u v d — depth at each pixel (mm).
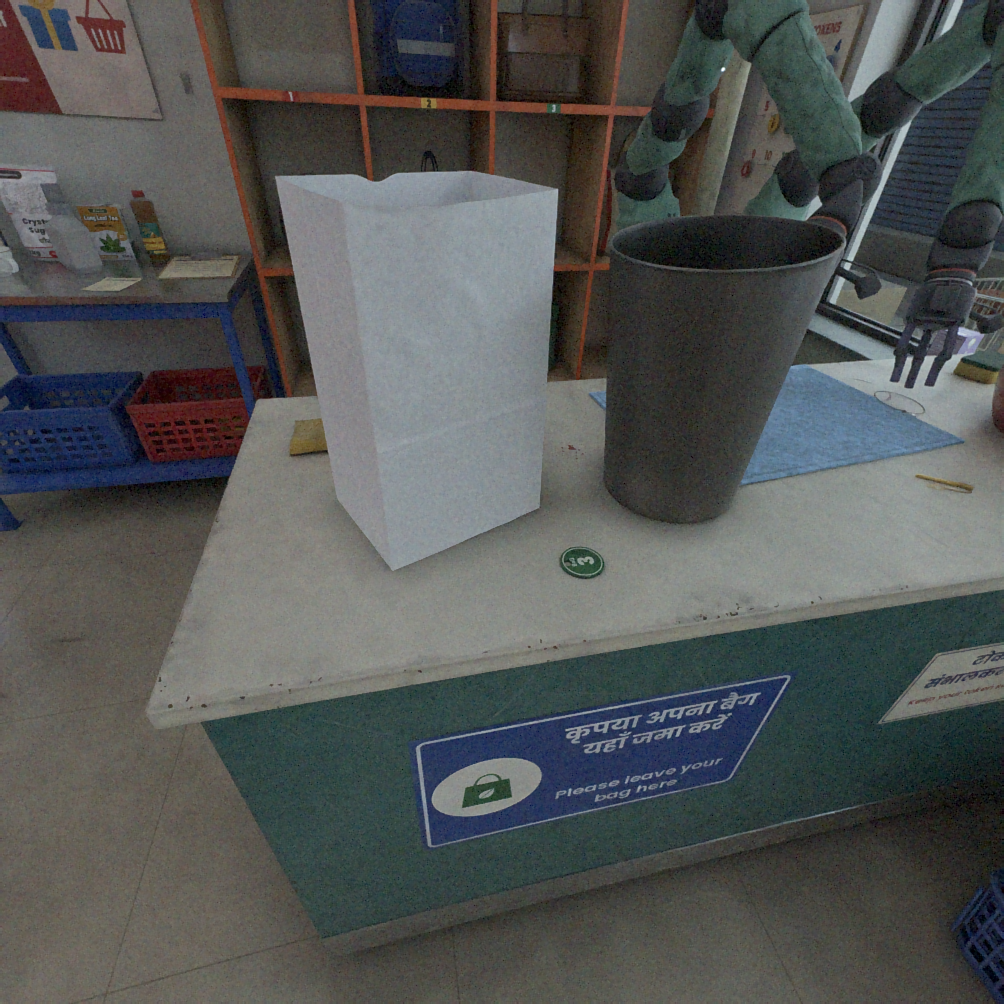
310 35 1702
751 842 1055
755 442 586
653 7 1845
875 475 733
